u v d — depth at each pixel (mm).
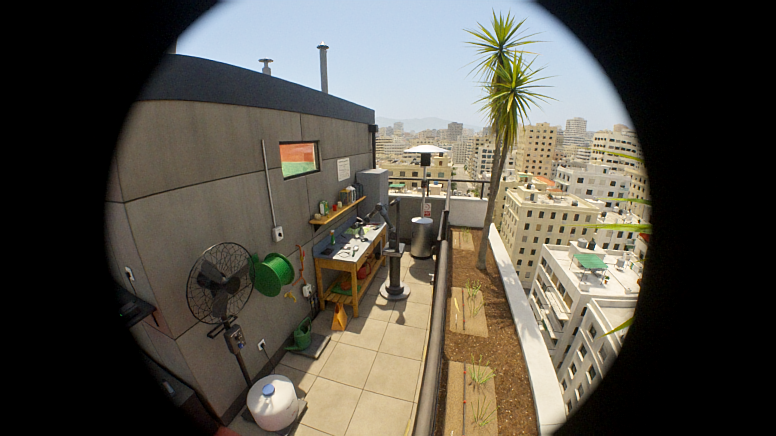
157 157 1222
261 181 2089
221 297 1457
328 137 3167
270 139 2139
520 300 2496
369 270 3941
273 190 2252
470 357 1893
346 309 3357
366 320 3144
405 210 5155
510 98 2137
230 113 1685
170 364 1620
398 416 1945
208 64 1419
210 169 1588
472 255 3652
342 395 2145
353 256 2990
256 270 1955
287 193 2459
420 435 585
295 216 2627
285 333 2598
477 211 4726
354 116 3894
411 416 1941
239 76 1690
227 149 1706
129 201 1092
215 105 1551
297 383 2254
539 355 1792
